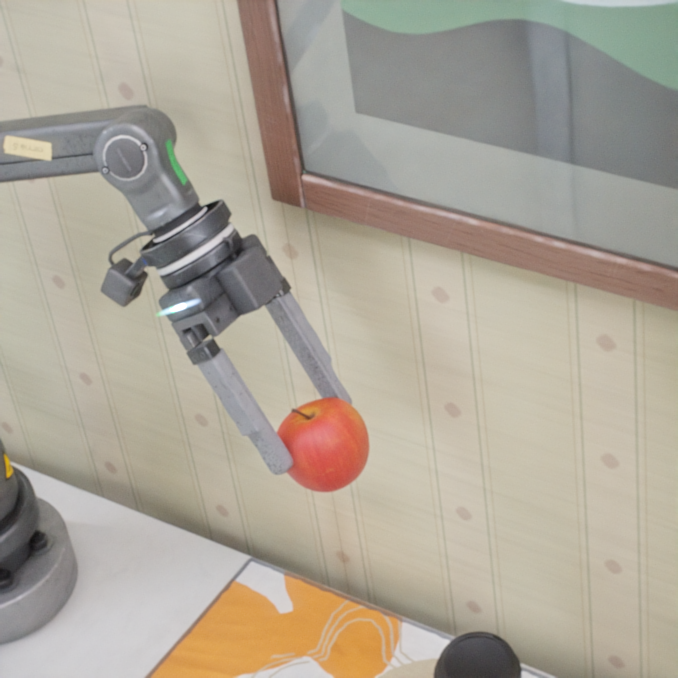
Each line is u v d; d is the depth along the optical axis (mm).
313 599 1523
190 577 1562
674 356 1164
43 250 1493
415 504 1420
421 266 1246
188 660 1488
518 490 1338
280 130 1204
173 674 1478
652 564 1304
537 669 1466
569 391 1240
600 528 1312
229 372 1215
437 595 1481
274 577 1549
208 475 1563
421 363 1310
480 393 1294
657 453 1229
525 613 1428
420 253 1239
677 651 1350
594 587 1358
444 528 1418
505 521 1369
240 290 1203
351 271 1291
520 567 1394
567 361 1223
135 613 1537
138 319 1477
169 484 1609
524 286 1202
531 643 1448
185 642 1503
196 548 1589
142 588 1559
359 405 1382
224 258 1207
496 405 1292
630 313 1162
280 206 1291
